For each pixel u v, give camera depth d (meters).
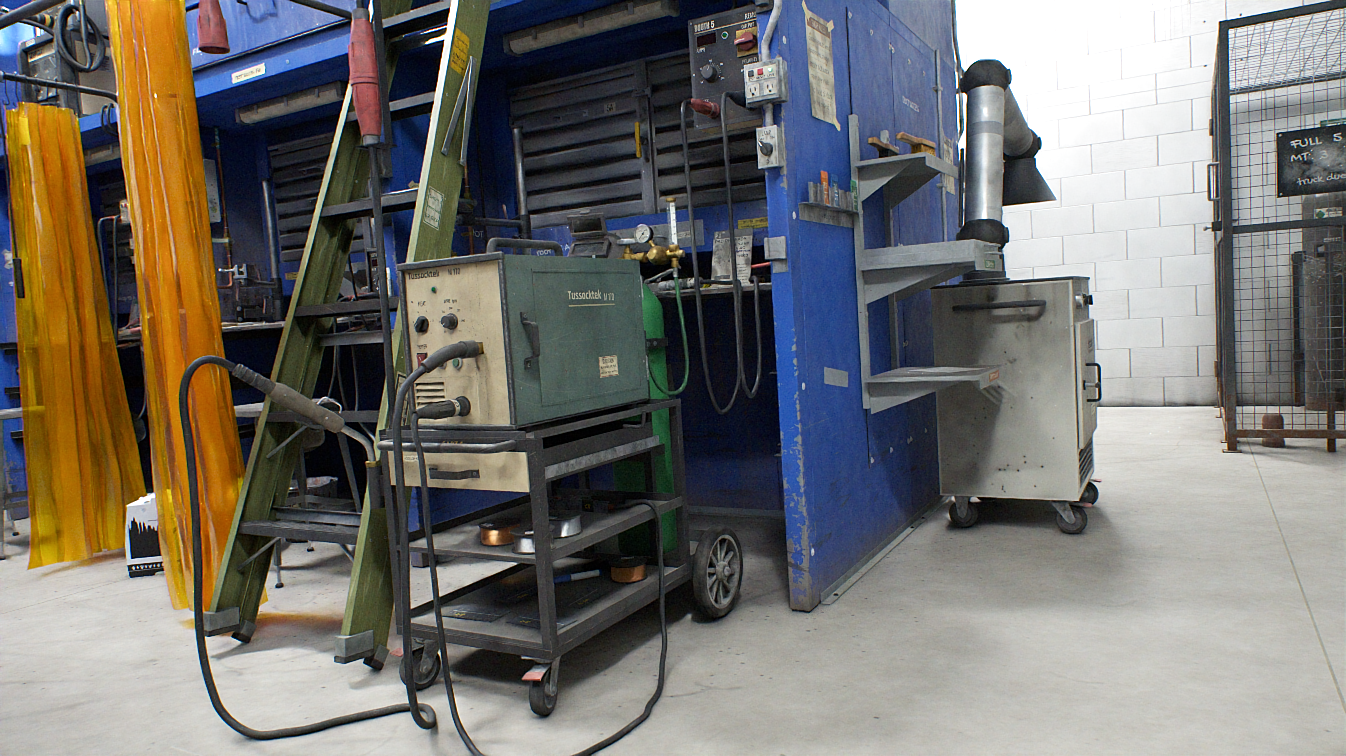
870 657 2.110
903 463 3.251
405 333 2.014
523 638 1.951
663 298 2.819
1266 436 4.270
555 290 2.017
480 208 3.466
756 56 2.513
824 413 2.565
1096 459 4.380
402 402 1.778
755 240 3.013
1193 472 3.934
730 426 3.656
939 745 1.673
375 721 1.936
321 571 3.216
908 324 3.327
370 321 3.575
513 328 1.889
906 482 3.280
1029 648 2.102
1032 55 6.318
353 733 1.884
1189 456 4.303
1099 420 5.671
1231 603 2.309
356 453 4.723
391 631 2.516
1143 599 2.381
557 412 2.014
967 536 3.122
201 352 3.996
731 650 2.210
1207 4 5.780
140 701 2.130
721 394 3.662
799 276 2.422
